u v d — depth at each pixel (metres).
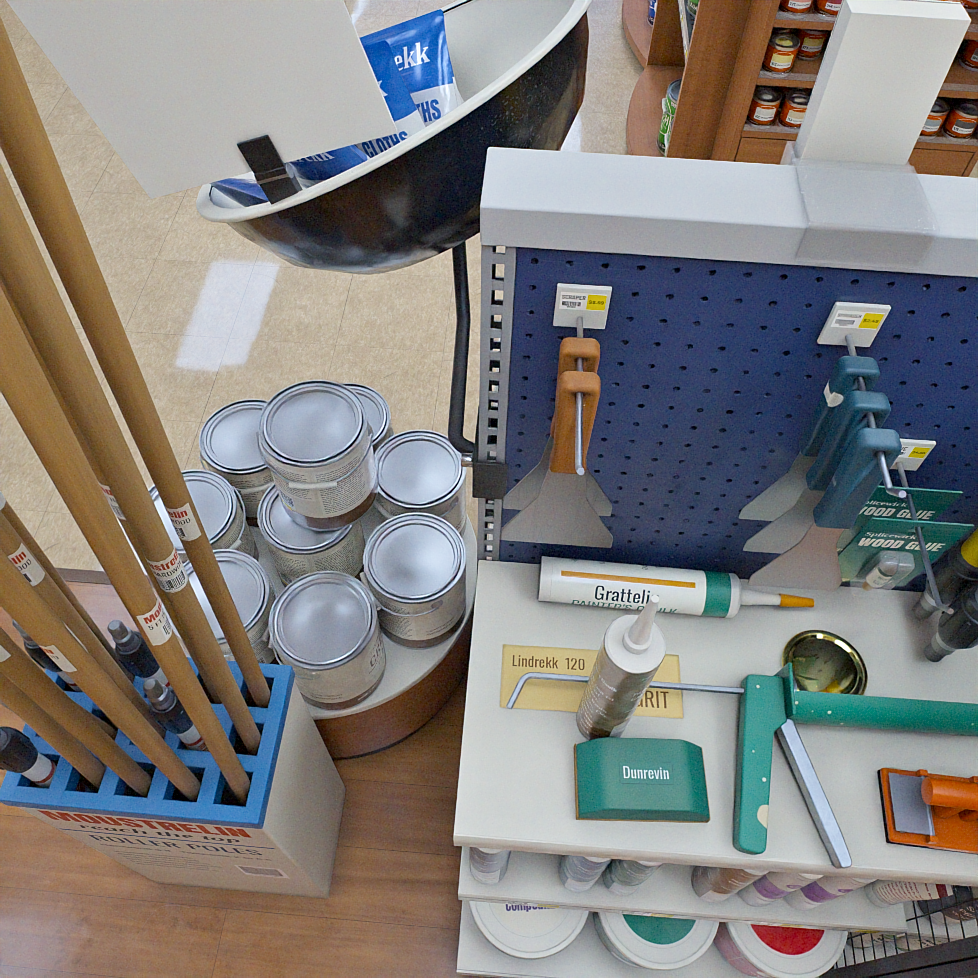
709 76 2.245
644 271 0.604
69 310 2.434
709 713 0.871
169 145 0.671
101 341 0.538
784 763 0.843
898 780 0.812
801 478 0.714
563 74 0.723
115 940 1.528
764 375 0.683
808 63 2.076
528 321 0.654
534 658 0.902
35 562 0.717
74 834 1.224
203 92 0.634
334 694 1.367
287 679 1.150
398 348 2.367
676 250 0.583
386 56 0.764
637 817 0.799
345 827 1.647
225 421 1.550
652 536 0.902
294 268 2.546
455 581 1.362
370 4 3.453
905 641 0.919
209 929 1.542
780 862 0.792
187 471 1.477
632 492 0.836
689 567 0.951
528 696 0.878
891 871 0.789
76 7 0.582
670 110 2.627
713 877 1.009
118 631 0.996
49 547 1.990
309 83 0.628
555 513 0.720
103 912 1.554
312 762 1.352
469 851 1.023
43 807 1.067
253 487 1.515
